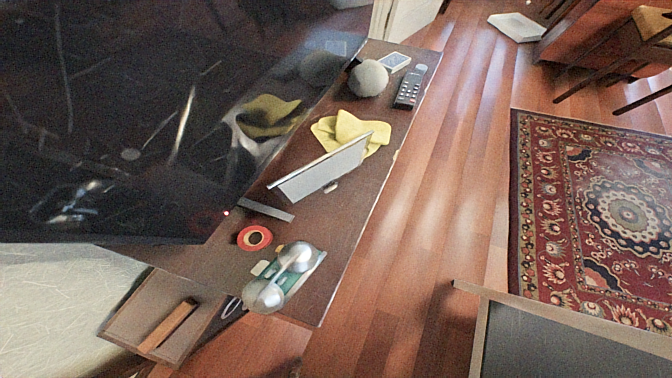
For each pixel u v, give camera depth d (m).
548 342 0.579
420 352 0.738
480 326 0.618
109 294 0.422
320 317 0.278
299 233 0.330
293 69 0.273
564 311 0.440
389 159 0.403
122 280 0.435
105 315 0.437
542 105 1.374
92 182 0.128
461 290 0.836
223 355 0.718
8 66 0.084
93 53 0.104
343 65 0.438
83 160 0.119
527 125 1.272
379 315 0.787
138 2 0.110
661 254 0.921
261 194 0.360
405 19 1.467
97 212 0.139
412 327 0.772
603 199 1.043
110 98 0.118
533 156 1.159
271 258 0.311
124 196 0.150
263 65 0.218
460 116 1.303
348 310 0.792
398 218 0.972
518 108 1.353
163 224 0.195
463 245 0.922
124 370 0.442
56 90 0.098
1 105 0.087
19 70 0.087
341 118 0.414
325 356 0.725
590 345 0.579
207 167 0.213
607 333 0.366
